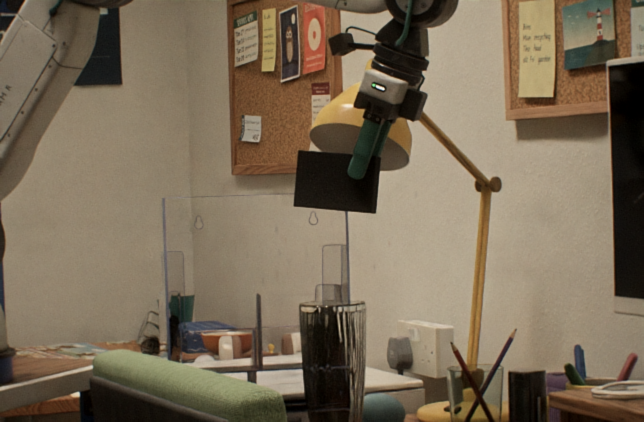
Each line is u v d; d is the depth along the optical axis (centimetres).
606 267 210.7
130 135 373.8
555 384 199.5
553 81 218.2
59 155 367.1
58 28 195.8
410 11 181.3
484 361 244.2
